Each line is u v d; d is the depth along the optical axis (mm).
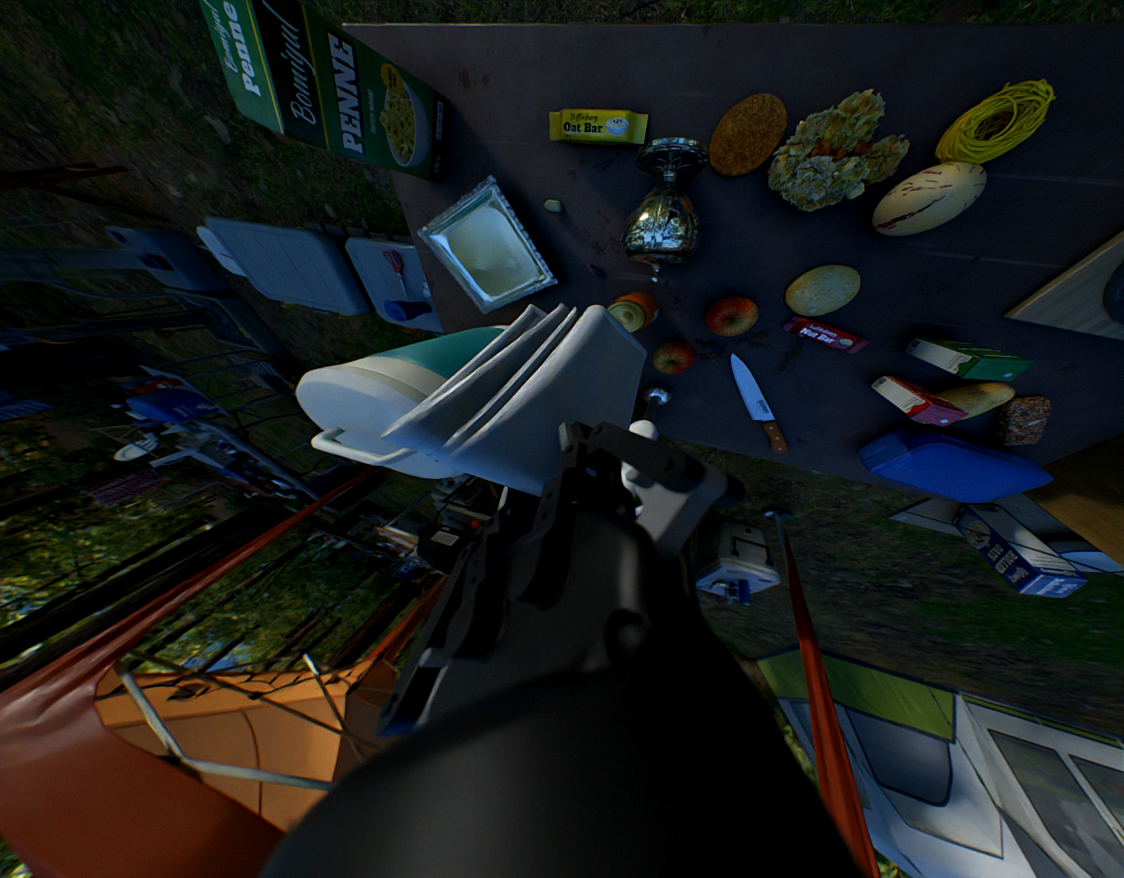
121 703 1219
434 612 96
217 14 215
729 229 361
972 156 254
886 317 382
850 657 4048
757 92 279
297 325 2071
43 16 1103
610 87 303
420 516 5105
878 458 486
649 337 498
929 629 2743
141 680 1253
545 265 417
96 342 3104
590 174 360
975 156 254
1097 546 476
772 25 251
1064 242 293
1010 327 353
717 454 1815
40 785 790
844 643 3696
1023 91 228
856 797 944
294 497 3079
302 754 1750
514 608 68
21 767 813
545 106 327
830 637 3681
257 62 229
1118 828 2855
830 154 280
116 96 1246
